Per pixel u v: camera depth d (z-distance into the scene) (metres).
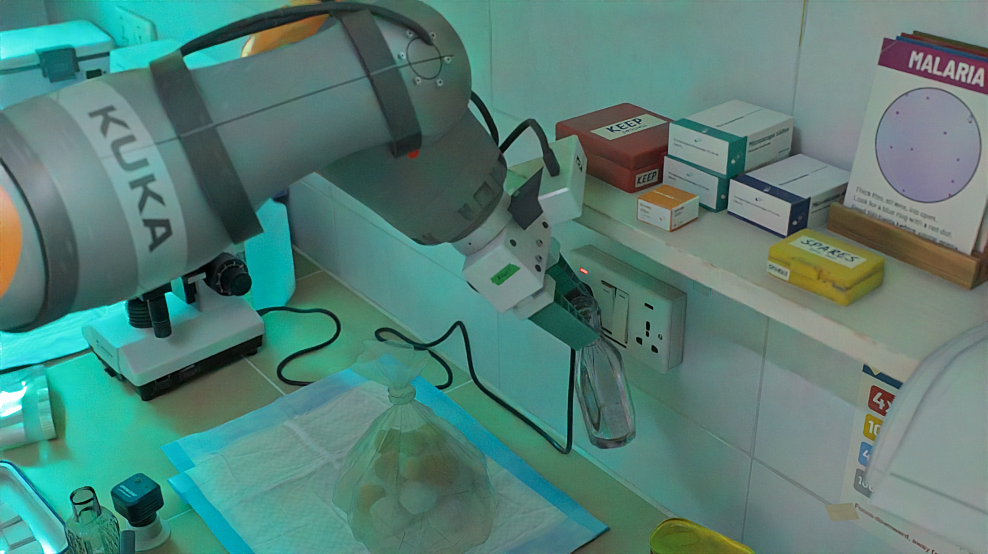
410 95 0.694
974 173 0.707
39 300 0.588
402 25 0.701
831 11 0.812
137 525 1.138
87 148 0.606
